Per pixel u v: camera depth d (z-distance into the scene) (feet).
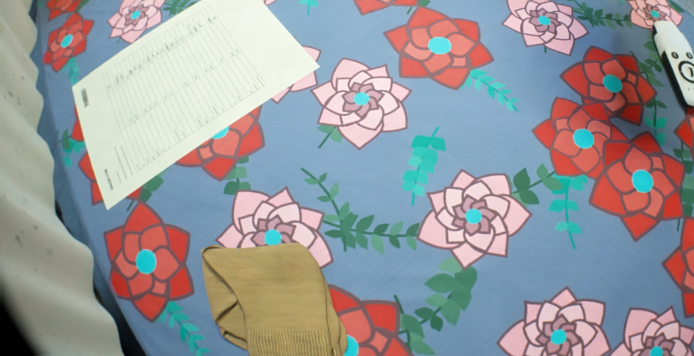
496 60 1.615
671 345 0.952
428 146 1.390
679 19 1.818
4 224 0.631
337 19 1.717
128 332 2.598
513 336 1.020
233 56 1.586
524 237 1.207
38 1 1.813
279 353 0.938
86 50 1.586
